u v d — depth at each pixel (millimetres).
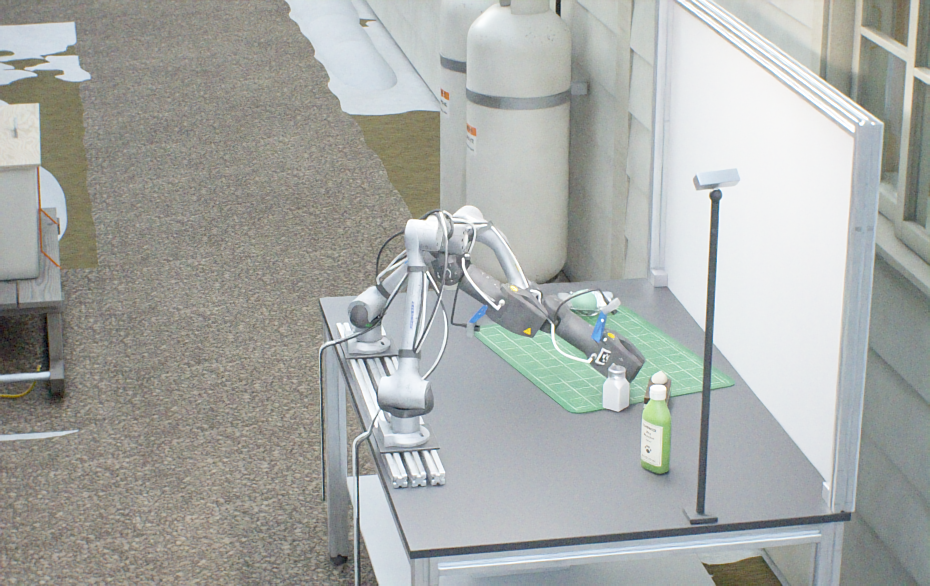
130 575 5729
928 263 4667
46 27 11978
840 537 4405
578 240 7779
